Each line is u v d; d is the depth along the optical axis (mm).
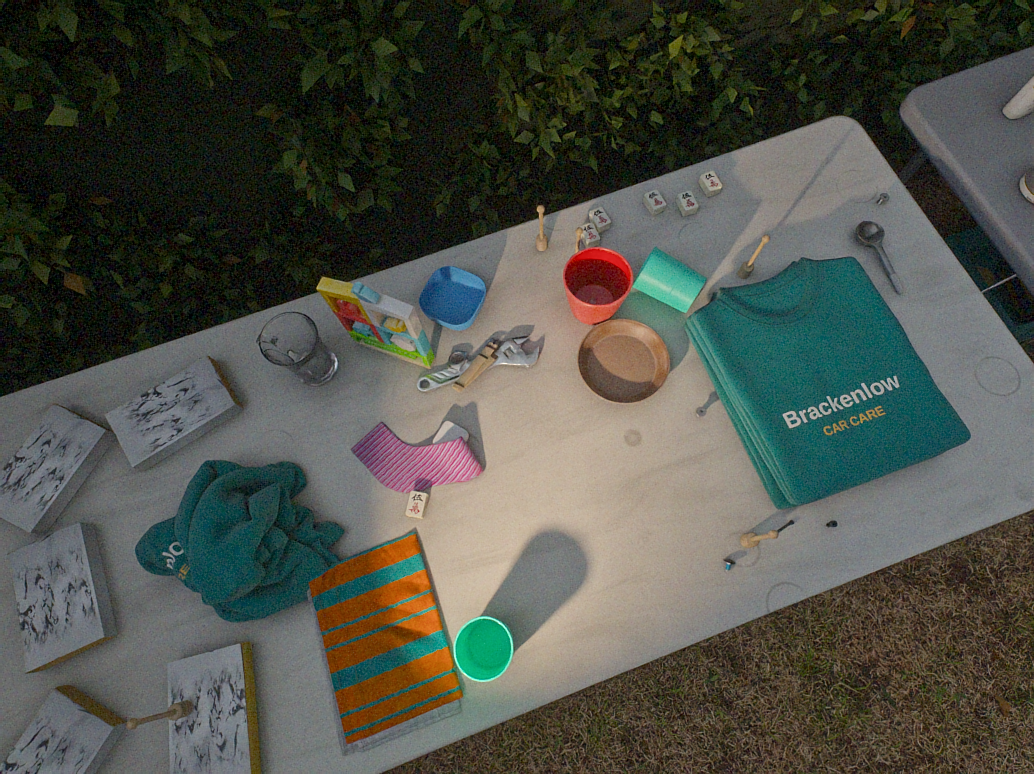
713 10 1150
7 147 913
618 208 1062
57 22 689
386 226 1374
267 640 849
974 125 1088
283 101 954
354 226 1336
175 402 943
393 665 828
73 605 849
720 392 924
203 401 942
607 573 861
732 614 837
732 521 878
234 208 1169
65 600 851
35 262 963
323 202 1123
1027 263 1002
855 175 1065
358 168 1153
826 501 882
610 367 960
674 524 879
